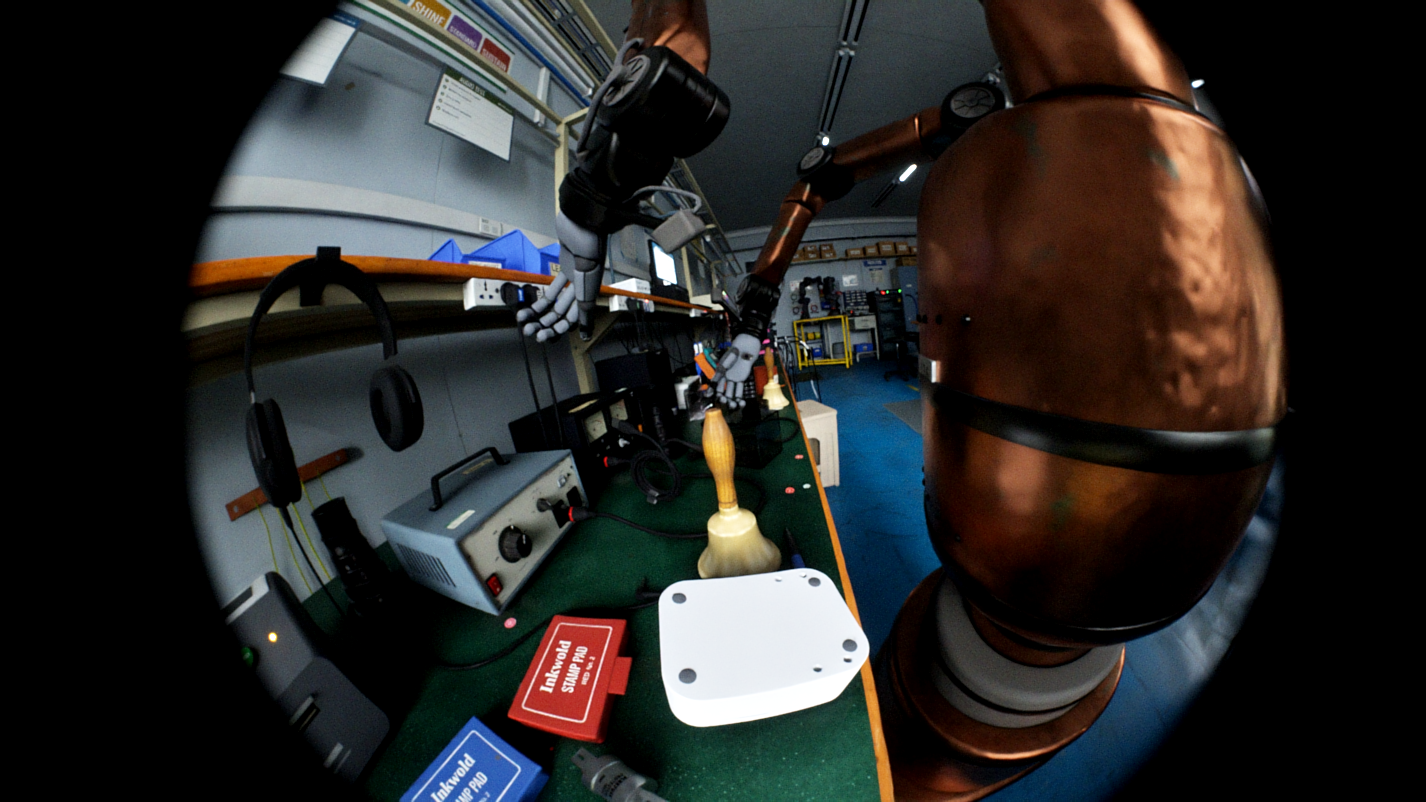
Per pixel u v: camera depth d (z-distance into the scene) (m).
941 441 0.192
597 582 0.262
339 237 0.208
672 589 0.164
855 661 0.115
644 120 0.134
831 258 5.527
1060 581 0.091
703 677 0.108
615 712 0.124
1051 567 0.098
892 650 0.293
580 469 0.471
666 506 0.407
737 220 5.289
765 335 0.579
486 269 0.326
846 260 5.656
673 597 0.157
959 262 0.144
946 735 0.144
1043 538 0.104
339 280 0.108
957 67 1.137
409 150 0.306
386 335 0.165
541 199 0.869
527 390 0.823
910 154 0.345
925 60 1.177
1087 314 0.075
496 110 0.456
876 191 4.158
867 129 2.381
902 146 0.340
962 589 0.171
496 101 0.442
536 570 0.275
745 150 2.834
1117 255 0.054
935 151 0.320
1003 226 0.105
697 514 0.379
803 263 5.761
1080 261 0.072
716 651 0.124
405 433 0.167
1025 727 0.099
